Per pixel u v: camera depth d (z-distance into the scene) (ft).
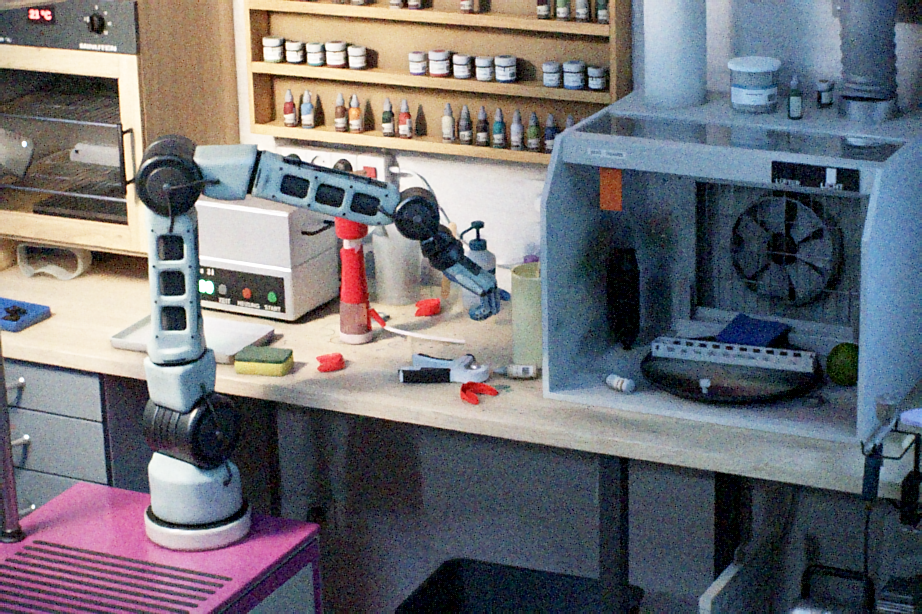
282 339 14.647
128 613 12.813
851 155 13.659
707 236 14.490
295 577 13.670
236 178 12.910
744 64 13.651
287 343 14.574
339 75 15.258
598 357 14.076
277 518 13.994
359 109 15.401
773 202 14.090
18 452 15.007
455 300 15.278
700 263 14.564
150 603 12.912
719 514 14.909
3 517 13.718
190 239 13.038
